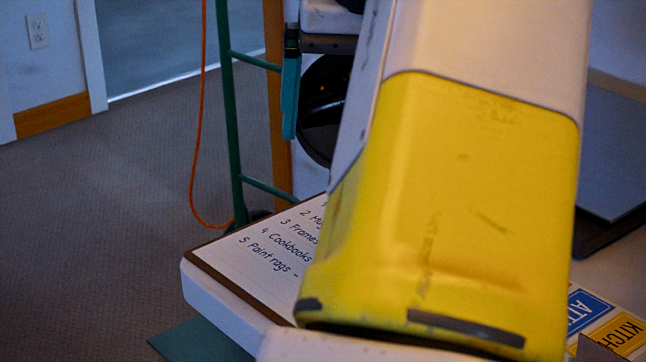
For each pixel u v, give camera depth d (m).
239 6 4.331
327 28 0.878
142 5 4.400
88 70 3.350
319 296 0.338
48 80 3.286
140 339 2.324
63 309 2.438
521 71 0.364
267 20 2.296
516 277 0.334
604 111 1.442
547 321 0.329
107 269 2.586
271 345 0.337
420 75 0.354
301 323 0.360
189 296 1.222
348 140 0.384
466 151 0.347
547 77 0.366
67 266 2.604
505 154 0.350
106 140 3.243
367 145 0.352
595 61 1.613
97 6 4.417
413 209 0.335
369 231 0.332
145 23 4.194
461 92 0.355
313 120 0.969
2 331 2.367
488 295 0.320
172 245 2.676
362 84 0.389
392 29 0.369
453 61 0.359
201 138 3.228
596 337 1.066
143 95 3.545
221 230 2.733
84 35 3.295
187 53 3.876
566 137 0.359
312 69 0.972
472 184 0.343
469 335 0.315
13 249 2.686
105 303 2.454
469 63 0.360
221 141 3.203
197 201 2.876
